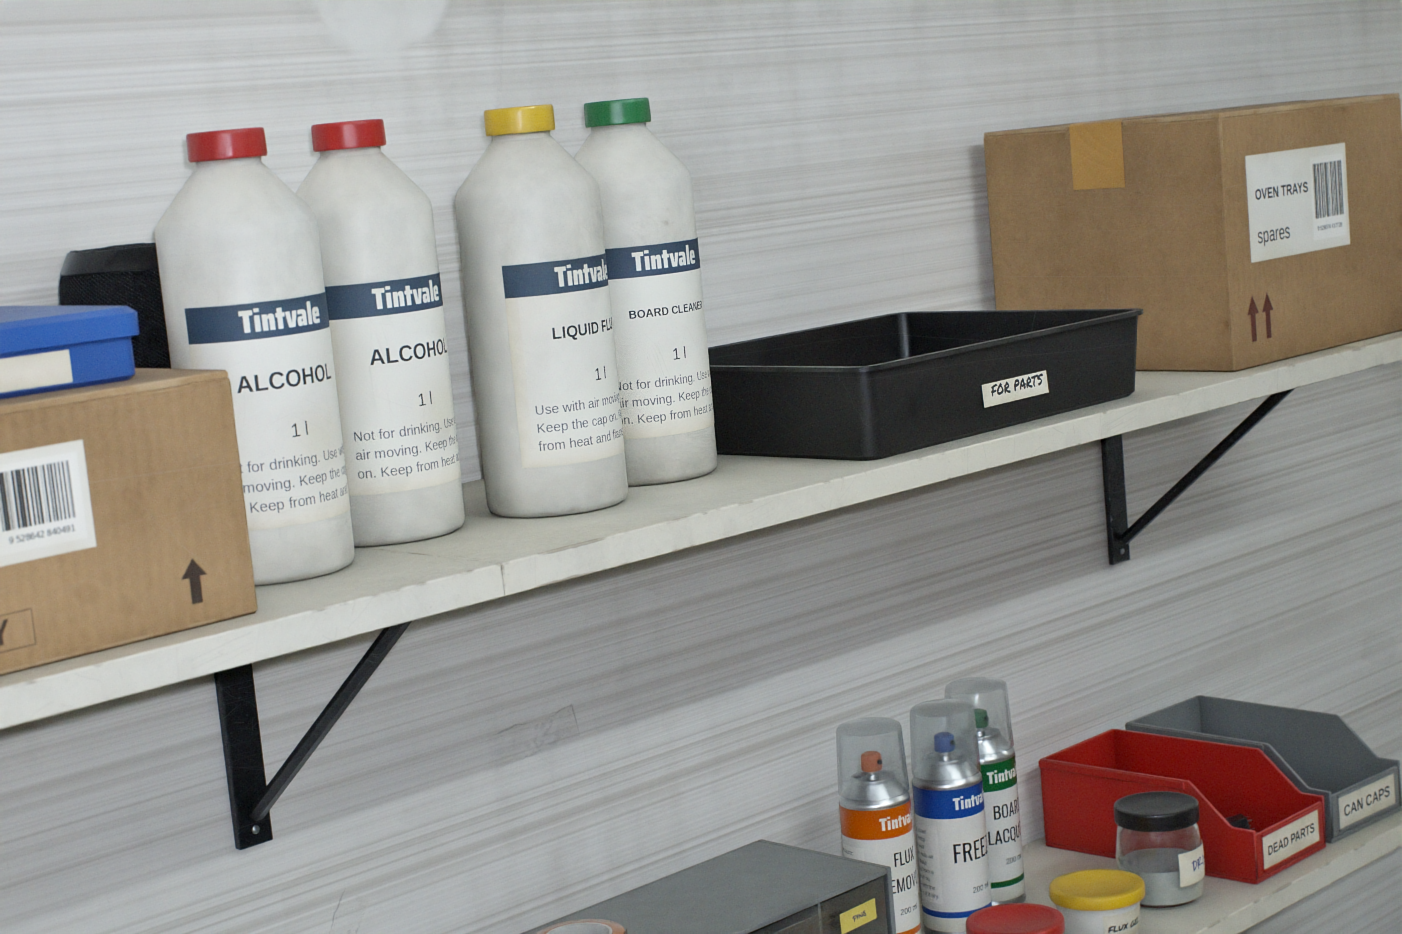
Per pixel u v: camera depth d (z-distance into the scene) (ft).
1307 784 6.634
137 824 4.517
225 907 4.662
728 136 5.553
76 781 4.422
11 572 3.462
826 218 5.800
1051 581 6.488
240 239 3.915
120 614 3.591
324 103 4.753
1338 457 7.508
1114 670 6.709
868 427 4.774
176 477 3.650
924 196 6.054
